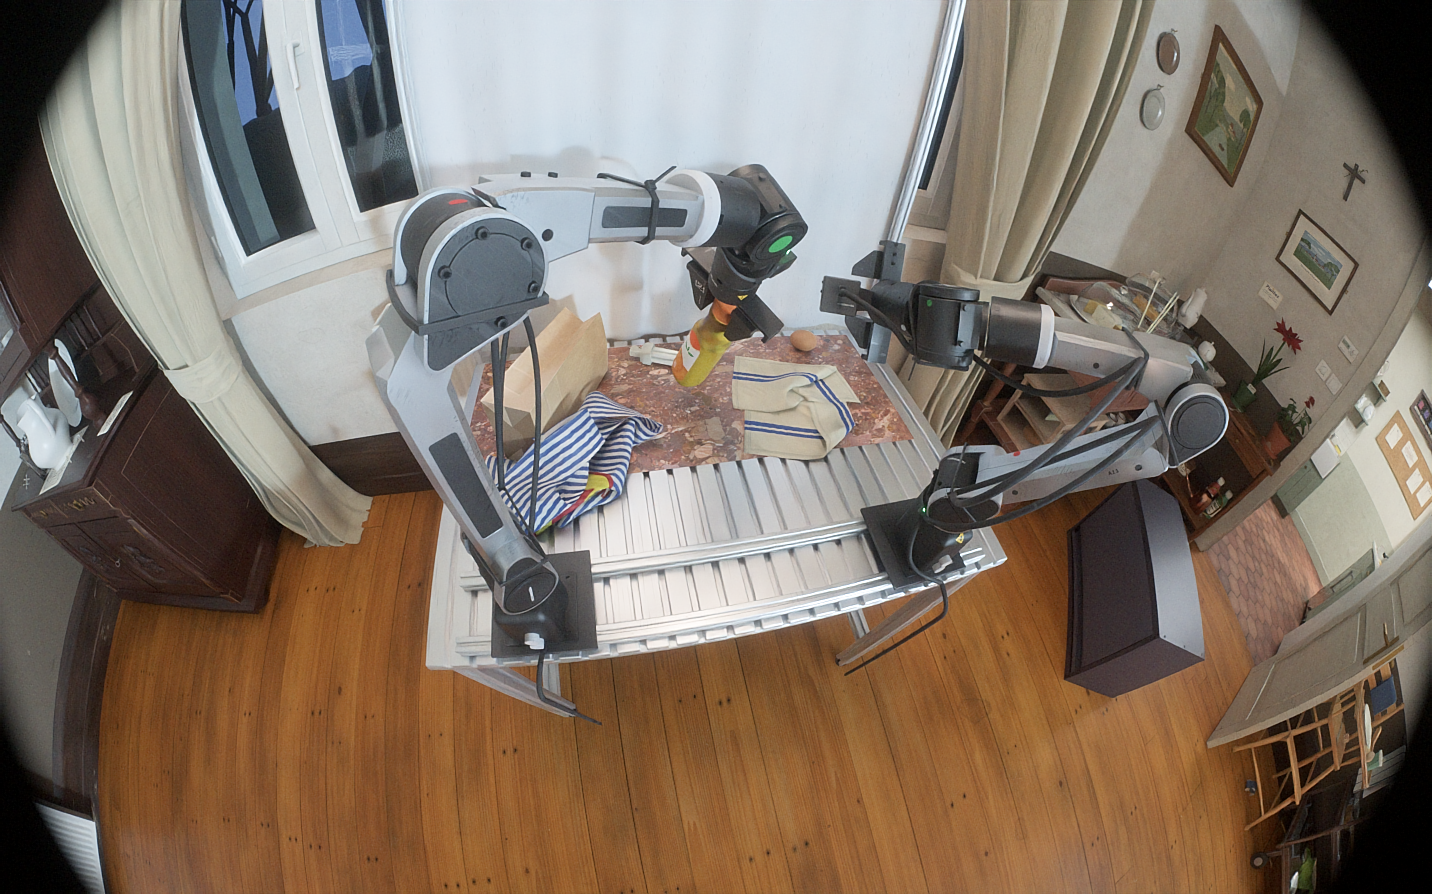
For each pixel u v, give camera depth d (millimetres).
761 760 996
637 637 470
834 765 987
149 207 266
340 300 822
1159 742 874
